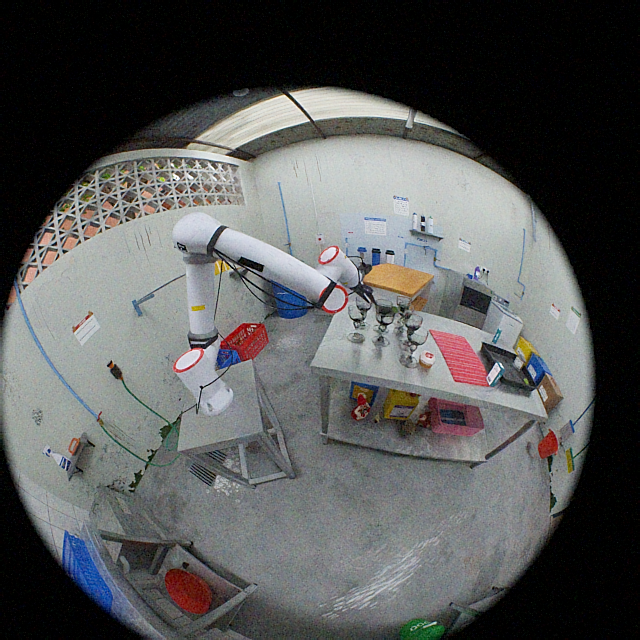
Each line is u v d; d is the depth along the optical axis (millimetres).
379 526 740
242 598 342
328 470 1077
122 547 307
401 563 505
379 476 976
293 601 434
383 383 559
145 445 1170
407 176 701
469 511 552
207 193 950
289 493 999
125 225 462
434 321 771
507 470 562
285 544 752
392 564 521
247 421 540
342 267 426
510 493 408
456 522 549
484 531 358
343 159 817
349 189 1213
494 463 682
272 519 881
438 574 319
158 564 477
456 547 409
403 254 1660
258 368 1912
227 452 1259
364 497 901
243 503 968
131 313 886
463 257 1176
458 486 727
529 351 732
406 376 532
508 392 360
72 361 471
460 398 441
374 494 899
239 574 586
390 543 635
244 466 1034
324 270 435
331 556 660
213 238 238
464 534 448
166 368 1349
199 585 388
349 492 945
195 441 505
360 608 321
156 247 844
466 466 798
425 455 827
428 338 665
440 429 861
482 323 1298
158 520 811
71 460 380
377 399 1180
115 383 868
